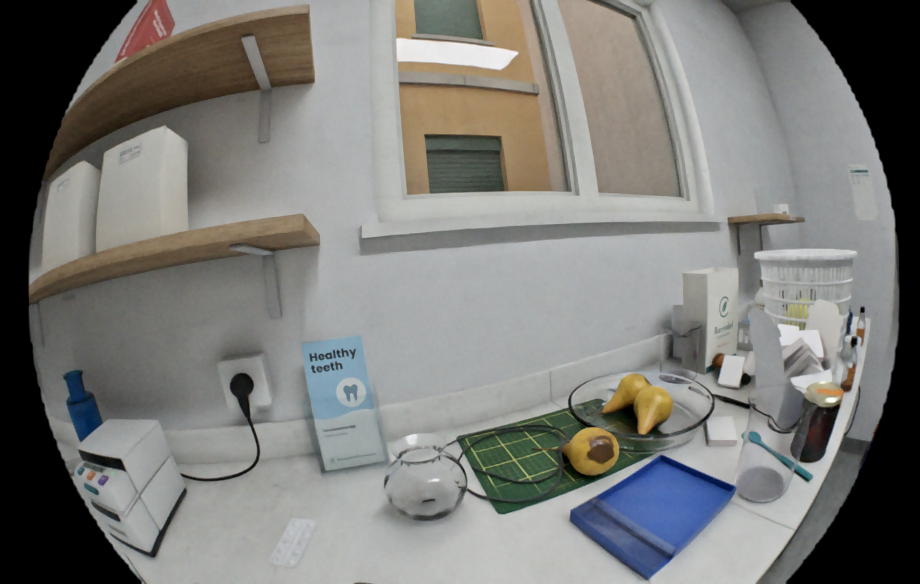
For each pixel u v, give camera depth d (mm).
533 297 658
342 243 536
